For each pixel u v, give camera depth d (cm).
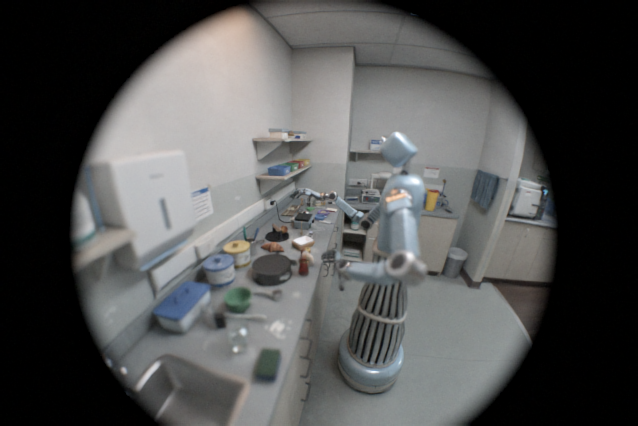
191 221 79.2
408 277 60.4
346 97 198.3
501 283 247.9
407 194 80.6
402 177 91.3
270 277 100.6
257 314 85.6
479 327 185.7
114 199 50.2
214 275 94.5
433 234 238.7
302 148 227.5
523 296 221.8
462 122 231.0
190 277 96.5
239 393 56.4
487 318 195.4
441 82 218.5
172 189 68.3
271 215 187.3
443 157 252.4
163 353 66.0
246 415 51.2
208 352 68.3
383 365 129.6
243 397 55.5
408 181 89.0
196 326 78.2
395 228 73.8
